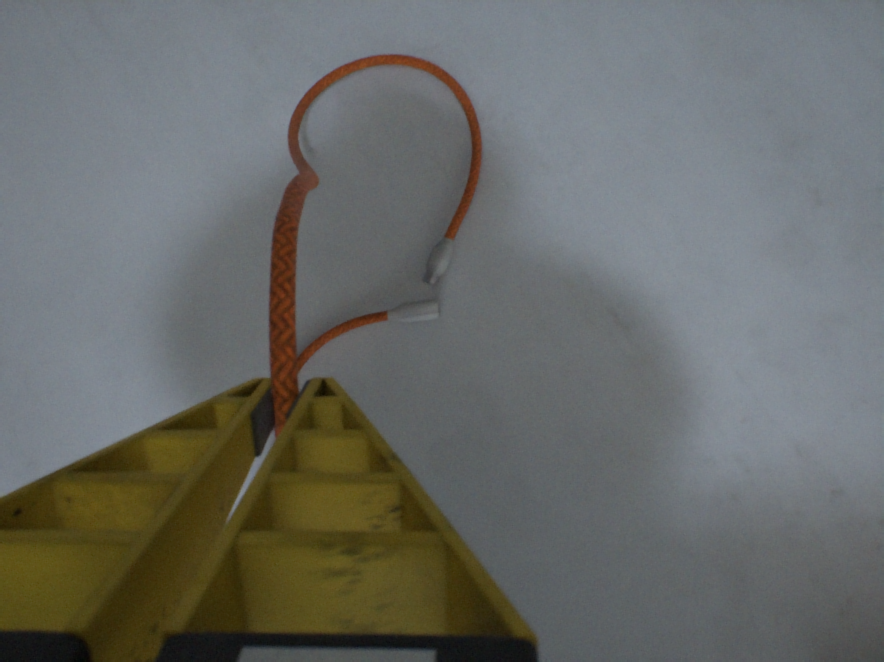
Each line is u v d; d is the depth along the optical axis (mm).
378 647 60
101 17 369
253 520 84
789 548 291
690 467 300
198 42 358
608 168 316
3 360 363
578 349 312
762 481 295
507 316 319
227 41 355
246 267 344
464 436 318
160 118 358
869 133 298
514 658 59
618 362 309
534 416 313
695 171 309
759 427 296
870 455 288
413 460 321
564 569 306
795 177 302
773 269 301
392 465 94
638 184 313
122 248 356
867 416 290
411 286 328
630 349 308
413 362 325
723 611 293
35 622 82
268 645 61
